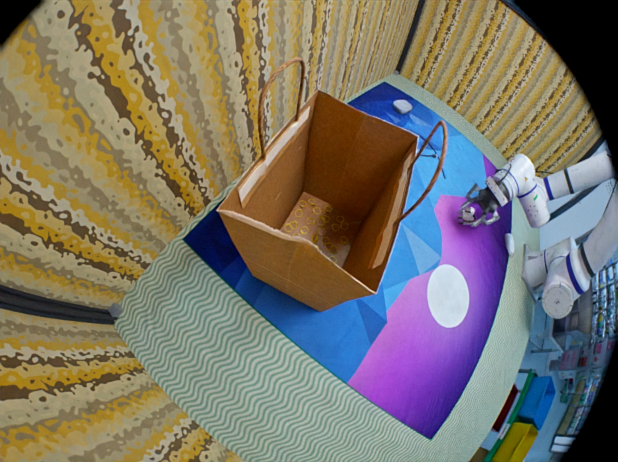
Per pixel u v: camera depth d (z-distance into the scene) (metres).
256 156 0.587
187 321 0.473
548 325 1.027
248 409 0.412
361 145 0.328
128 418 0.250
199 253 0.522
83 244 0.291
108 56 0.123
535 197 0.290
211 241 0.532
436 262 0.512
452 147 0.669
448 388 0.401
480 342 0.433
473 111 0.690
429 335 0.453
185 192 0.459
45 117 0.108
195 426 0.380
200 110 0.326
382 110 0.712
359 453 0.365
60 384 0.173
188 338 0.461
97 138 0.204
